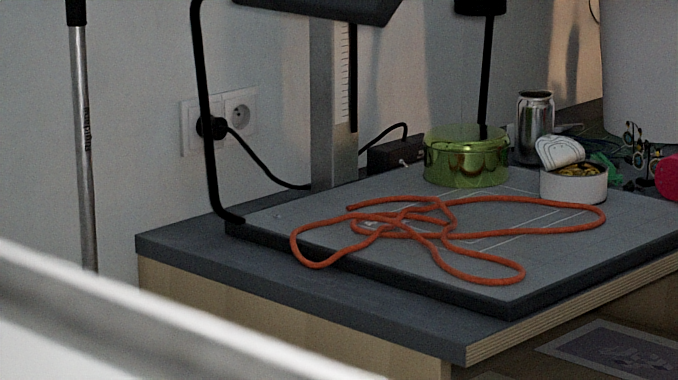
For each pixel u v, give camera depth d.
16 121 1.999
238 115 2.286
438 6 2.596
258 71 2.309
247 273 2.016
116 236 2.165
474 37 2.686
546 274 1.933
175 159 2.219
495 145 2.303
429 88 2.621
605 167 2.255
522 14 2.778
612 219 2.156
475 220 2.155
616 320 2.867
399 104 2.570
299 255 2.042
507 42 2.761
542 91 2.515
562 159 2.249
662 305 2.807
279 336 1.997
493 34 2.725
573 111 2.889
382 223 2.144
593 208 2.184
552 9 2.844
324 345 1.939
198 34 2.017
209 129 2.065
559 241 2.062
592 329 2.818
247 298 2.027
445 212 2.173
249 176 2.339
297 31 2.355
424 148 2.351
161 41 2.156
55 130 2.049
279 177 2.389
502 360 2.684
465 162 2.297
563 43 2.893
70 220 2.098
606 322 2.852
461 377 2.612
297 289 1.953
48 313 0.622
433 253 1.993
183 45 2.188
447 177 2.313
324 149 2.324
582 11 2.919
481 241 2.064
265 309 2.005
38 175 2.043
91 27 2.060
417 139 2.491
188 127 2.199
